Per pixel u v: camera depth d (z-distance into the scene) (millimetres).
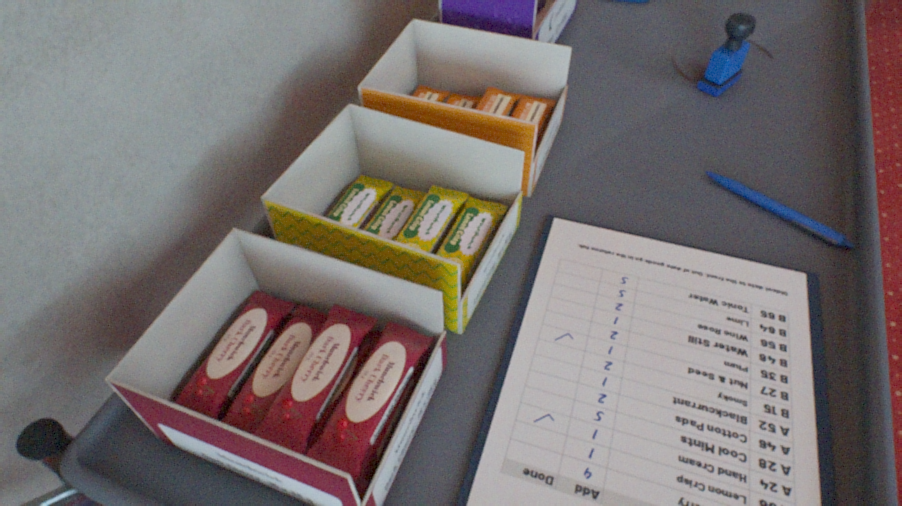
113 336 525
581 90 673
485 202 522
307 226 446
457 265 402
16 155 398
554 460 394
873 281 466
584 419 413
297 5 635
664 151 603
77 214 455
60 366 481
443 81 656
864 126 591
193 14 505
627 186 571
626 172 584
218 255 409
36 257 433
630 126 630
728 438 403
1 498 465
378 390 376
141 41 464
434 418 420
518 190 507
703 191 565
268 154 663
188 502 384
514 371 437
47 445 380
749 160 593
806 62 705
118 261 506
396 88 617
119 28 443
